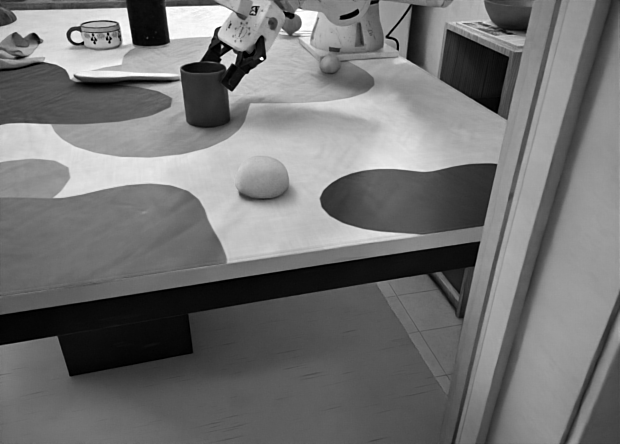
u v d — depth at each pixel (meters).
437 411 1.275
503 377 0.517
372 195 0.773
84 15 1.816
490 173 0.840
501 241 0.543
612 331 0.380
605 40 0.350
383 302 1.609
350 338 1.475
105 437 1.200
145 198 0.752
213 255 0.637
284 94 1.157
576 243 0.398
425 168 0.853
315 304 1.595
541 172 0.408
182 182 0.796
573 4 0.356
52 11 1.861
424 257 0.719
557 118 0.384
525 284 0.457
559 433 0.445
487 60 1.844
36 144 0.902
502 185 0.519
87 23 1.456
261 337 1.473
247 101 1.113
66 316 0.613
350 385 1.335
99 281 0.591
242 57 0.945
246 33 0.943
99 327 0.633
